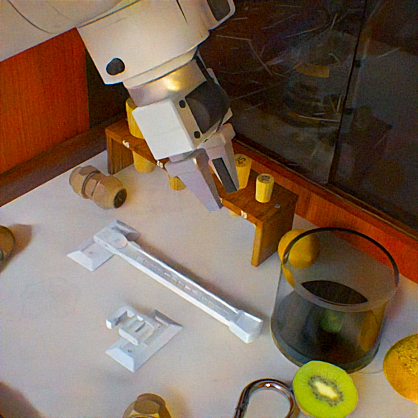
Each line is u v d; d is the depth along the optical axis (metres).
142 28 0.513
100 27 0.518
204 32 0.544
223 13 0.586
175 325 0.747
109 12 0.510
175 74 0.540
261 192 0.793
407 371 0.691
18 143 0.882
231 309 0.759
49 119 0.903
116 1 0.451
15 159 0.891
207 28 0.559
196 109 0.550
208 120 0.550
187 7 0.530
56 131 0.922
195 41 0.532
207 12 0.562
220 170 0.607
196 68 0.550
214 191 0.582
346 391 0.662
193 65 0.548
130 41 0.517
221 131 0.591
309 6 0.891
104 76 0.547
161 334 0.735
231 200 0.802
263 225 0.783
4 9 0.433
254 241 0.802
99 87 1.130
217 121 0.567
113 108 1.088
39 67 0.850
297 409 0.673
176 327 0.746
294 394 0.664
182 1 0.527
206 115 0.549
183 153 0.560
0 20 0.439
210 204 0.588
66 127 0.932
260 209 0.793
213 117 0.554
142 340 0.721
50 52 0.852
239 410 0.668
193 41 0.531
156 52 0.520
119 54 0.523
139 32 0.514
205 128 0.556
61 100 0.903
